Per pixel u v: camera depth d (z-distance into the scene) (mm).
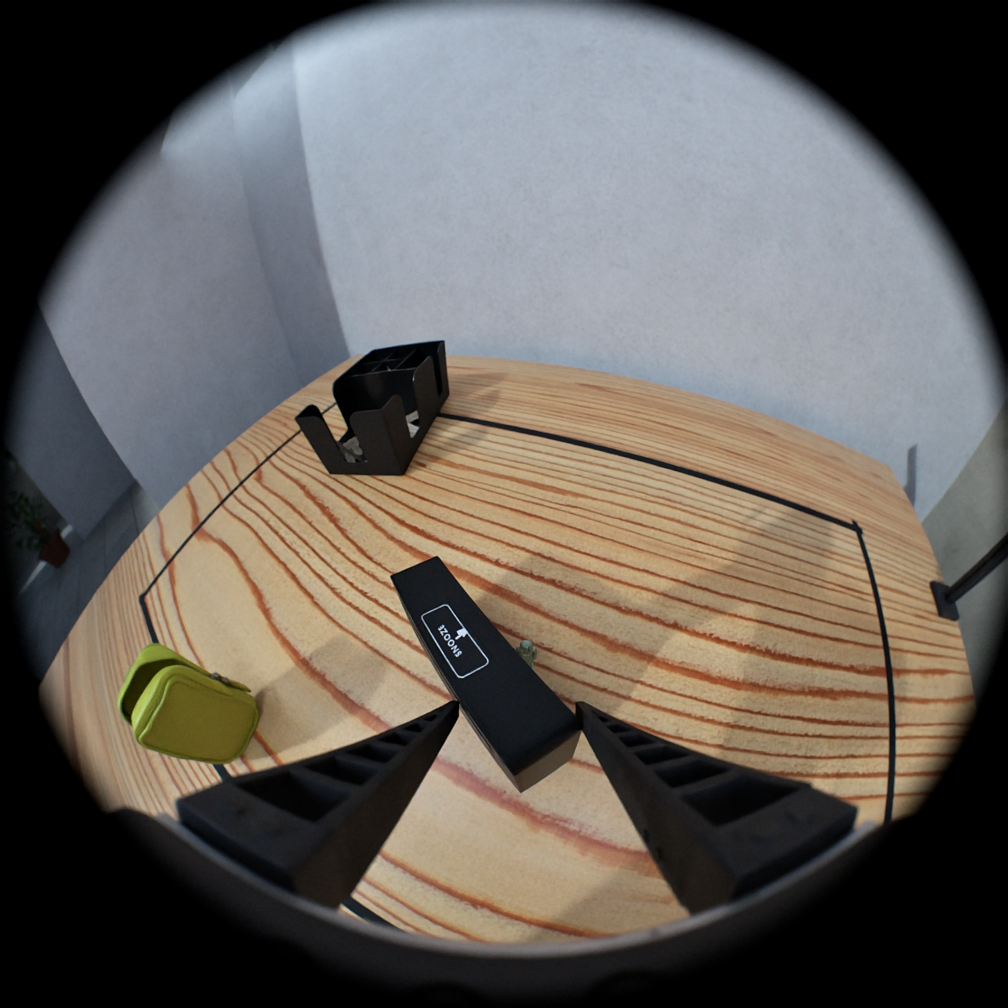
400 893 96
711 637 229
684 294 459
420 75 238
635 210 384
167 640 227
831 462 375
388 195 494
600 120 269
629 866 108
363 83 248
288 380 1080
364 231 582
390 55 189
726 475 370
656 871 100
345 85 247
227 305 702
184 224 394
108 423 422
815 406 449
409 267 632
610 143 300
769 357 449
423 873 112
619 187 361
